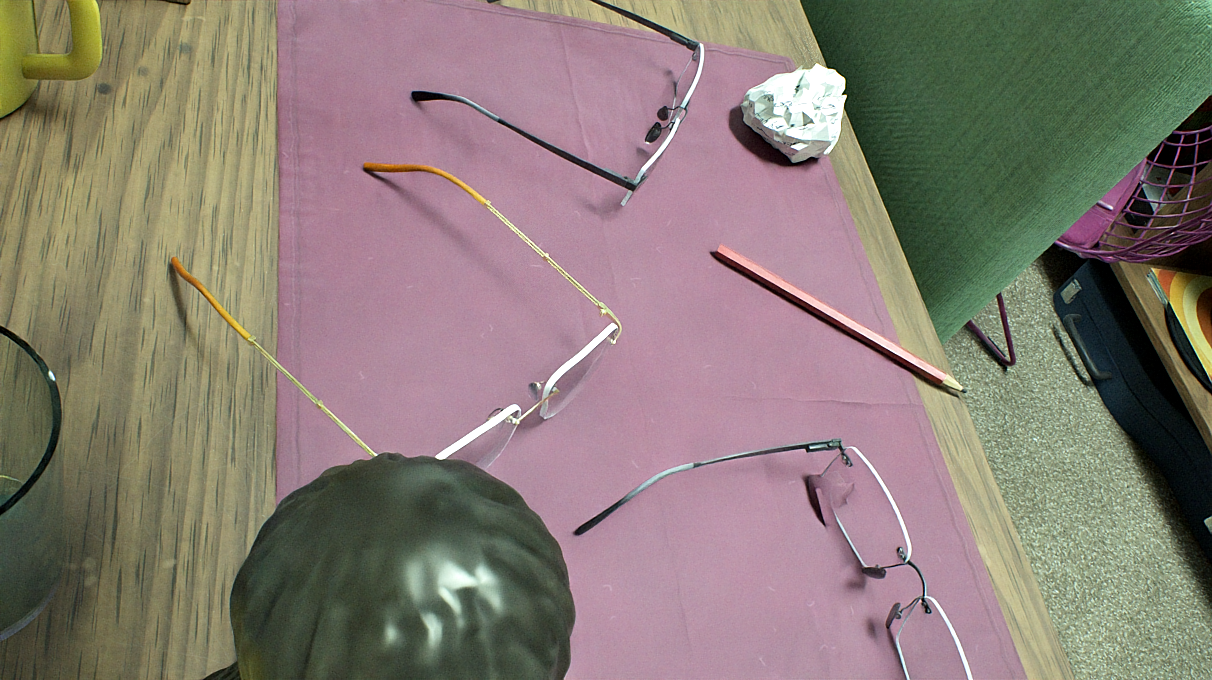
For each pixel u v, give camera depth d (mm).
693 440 473
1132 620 1484
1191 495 1631
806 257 569
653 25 606
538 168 544
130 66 499
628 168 566
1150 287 1676
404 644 158
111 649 348
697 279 533
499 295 487
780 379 512
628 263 524
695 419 481
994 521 504
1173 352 1596
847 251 583
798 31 701
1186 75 525
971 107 640
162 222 453
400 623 158
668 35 608
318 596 161
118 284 429
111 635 351
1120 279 1684
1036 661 464
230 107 504
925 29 678
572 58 605
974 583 477
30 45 448
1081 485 1609
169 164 472
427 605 159
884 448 507
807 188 604
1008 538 500
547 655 170
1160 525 1613
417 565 161
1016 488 1562
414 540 163
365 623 158
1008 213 614
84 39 429
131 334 418
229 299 441
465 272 488
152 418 400
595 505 438
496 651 163
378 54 556
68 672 340
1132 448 1696
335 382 432
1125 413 1702
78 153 460
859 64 736
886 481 495
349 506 167
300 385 393
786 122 586
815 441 459
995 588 480
